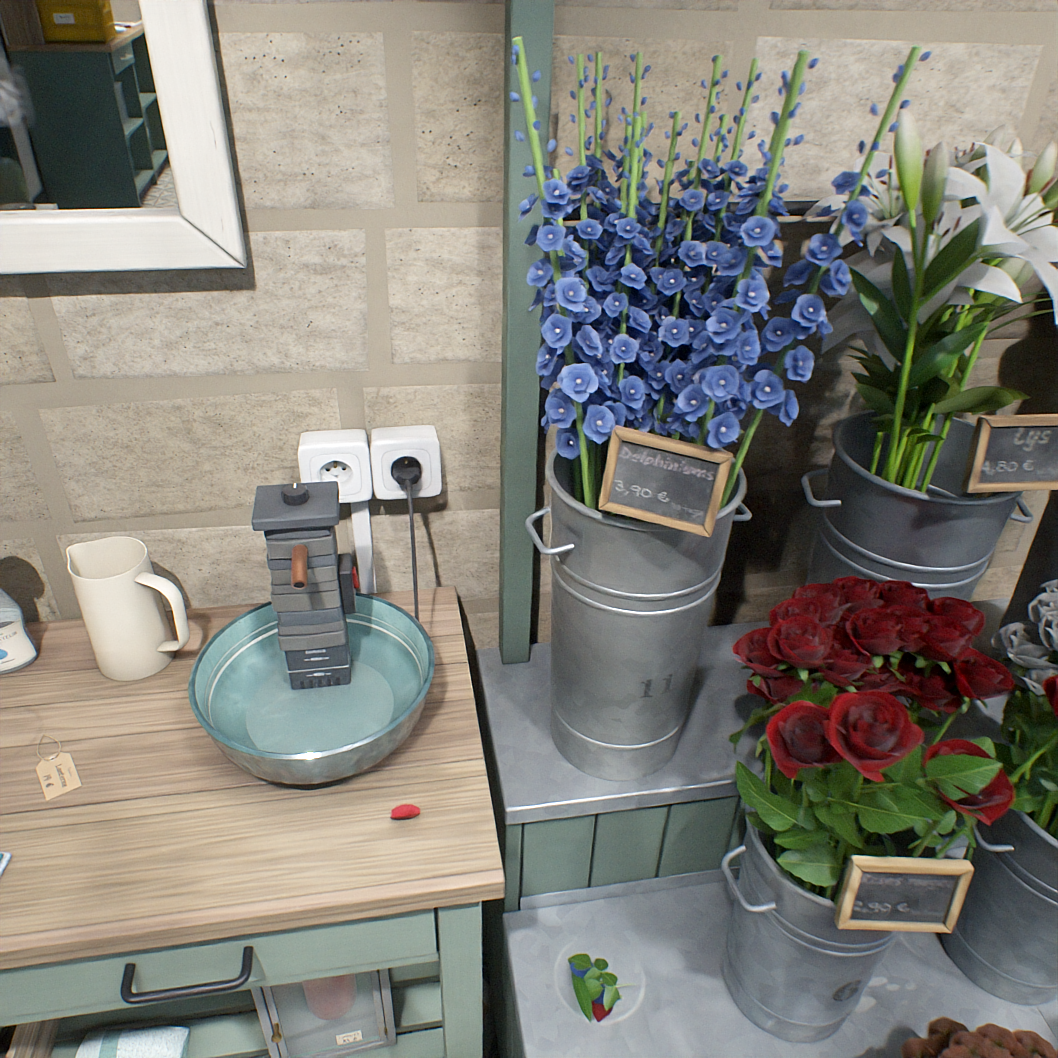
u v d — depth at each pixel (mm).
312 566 913
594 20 868
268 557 902
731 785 1100
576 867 1164
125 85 814
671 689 1010
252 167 889
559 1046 1052
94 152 840
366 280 975
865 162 649
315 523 876
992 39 943
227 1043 1262
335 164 901
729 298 913
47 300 930
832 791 758
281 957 883
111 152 843
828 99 948
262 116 865
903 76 606
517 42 590
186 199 861
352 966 921
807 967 957
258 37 827
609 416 790
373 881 837
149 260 887
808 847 829
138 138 840
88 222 858
